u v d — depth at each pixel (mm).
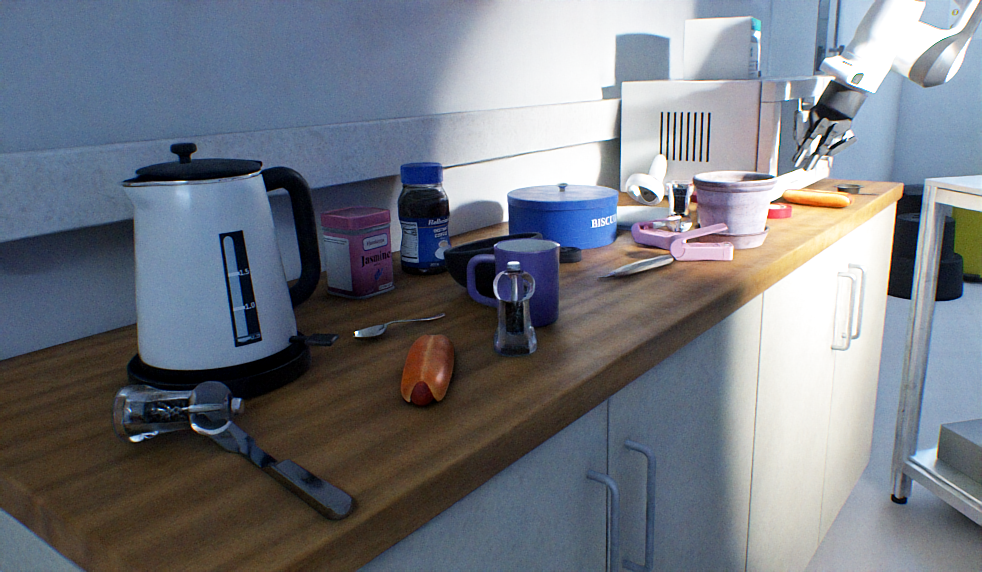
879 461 2384
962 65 4340
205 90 1030
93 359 866
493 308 1013
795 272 1341
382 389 763
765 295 1226
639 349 863
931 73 1420
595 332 911
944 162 4499
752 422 1262
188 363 736
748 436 1255
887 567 1885
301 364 799
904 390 2083
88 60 907
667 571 1051
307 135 1112
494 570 706
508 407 714
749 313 1176
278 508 558
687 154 1730
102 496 580
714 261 1225
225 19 1039
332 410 718
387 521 565
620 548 919
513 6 1530
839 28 3367
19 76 852
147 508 562
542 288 918
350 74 1224
